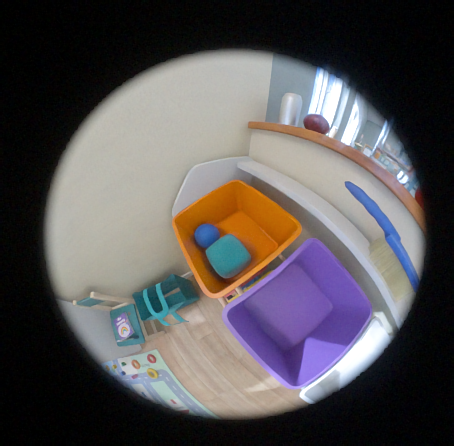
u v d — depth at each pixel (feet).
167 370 0.960
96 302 0.696
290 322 0.695
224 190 1.035
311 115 0.413
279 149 0.764
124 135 0.311
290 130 0.523
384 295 0.207
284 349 0.565
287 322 0.702
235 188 1.084
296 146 0.624
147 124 0.362
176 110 0.392
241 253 0.772
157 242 1.246
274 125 0.583
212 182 0.950
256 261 1.030
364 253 0.352
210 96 0.399
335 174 0.506
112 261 0.871
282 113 0.578
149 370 0.769
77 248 0.412
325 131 0.462
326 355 0.269
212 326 1.923
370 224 0.408
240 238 1.176
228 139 0.821
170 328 1.747
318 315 0.657
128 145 0.385
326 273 0.623
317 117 0.392
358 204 0.450
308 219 0.913
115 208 0.616
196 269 0.660
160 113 0.350
